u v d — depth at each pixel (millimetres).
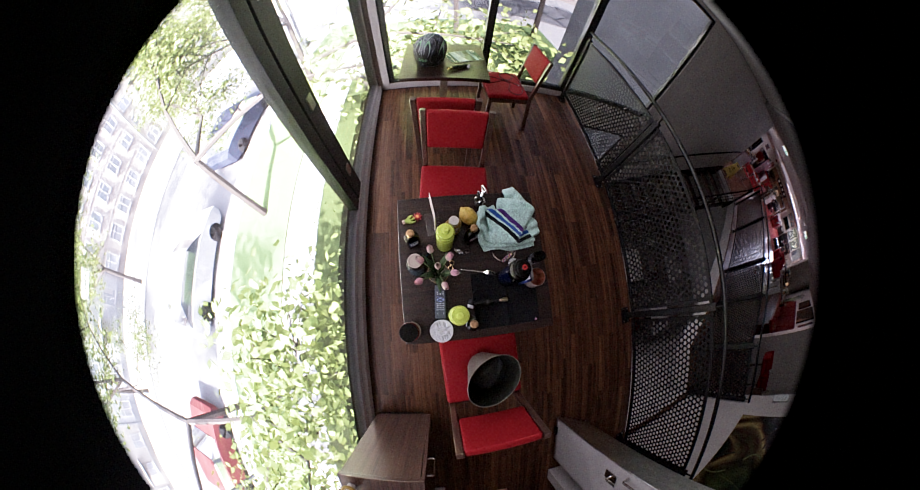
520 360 1653
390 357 1631
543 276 976
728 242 2076
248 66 392
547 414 1549
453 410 1083
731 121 1207
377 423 1276
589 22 1147
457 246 1062
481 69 1385
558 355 1664
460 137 1242
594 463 892
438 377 1611
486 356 999
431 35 1137
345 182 1437
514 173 2003
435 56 1255
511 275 834
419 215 1074
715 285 1906
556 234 1886
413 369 1618
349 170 1480
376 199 1903
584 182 2027
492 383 1059
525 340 1688
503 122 2151
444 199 1112
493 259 1054
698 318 893
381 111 2146
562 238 1881
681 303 1069
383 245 1816
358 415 1390
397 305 1719
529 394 1591
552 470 1375
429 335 973
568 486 1083
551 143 2118
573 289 1786
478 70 1379
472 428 892
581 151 2123
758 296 871
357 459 818
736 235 2135
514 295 1017
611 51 1146
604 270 1832
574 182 2019
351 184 1558
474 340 1220
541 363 1649
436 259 1046
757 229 2384
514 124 2152
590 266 1835
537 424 829
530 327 991
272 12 302
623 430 1476
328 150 1143
